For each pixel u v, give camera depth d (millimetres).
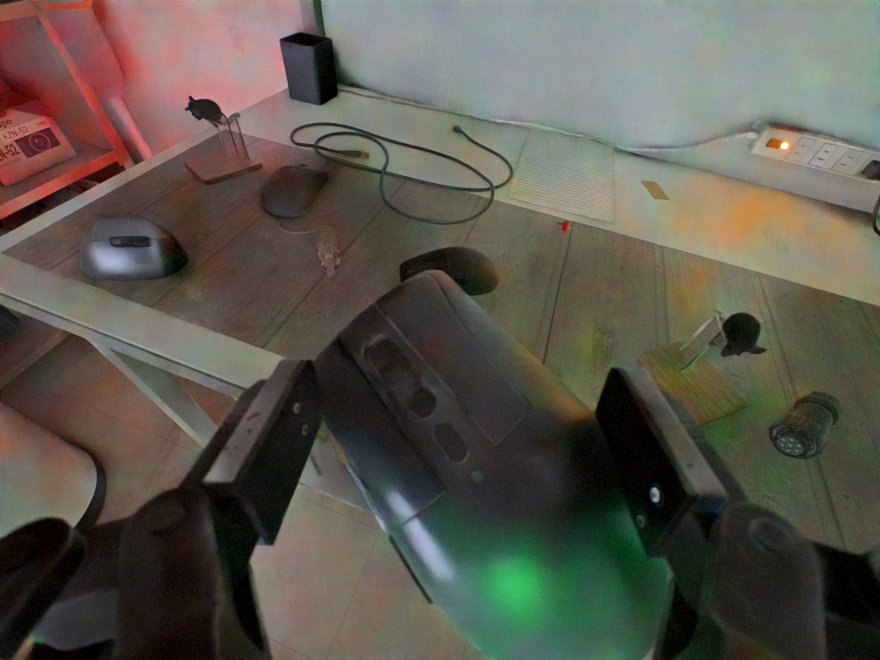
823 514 308
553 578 76
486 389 88
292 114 706
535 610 75
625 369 89
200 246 446
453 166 631
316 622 887
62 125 1255
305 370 90
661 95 655
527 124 752
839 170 624
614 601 77
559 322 421
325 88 734
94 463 1046
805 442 315
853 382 404
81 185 1408
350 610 908
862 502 317
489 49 690
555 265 485
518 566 76
